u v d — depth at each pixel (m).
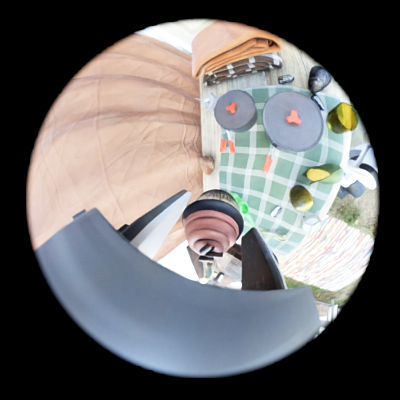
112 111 0.117
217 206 0.063
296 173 0.196
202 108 0.312
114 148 0.183
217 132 0.335
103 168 0.171
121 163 0.214
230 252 0.536
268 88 0.113
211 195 0.078
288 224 0.268
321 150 0.101
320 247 0.450
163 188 0.397
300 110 0.067
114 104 0.107
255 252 0.052
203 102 0.255
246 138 0.270
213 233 0.056
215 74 0.145
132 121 0.172
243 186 0.366
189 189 0.495
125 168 0.225
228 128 0.237
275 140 0.147
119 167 0.210
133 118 0.171
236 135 0.289
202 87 0.242
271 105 0.107
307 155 0.145
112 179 0.196
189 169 0.487
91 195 0.146
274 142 0.151
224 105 0.201
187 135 0.381
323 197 0.136
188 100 0.277
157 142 0.303
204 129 0.367
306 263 0.613
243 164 0.326
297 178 0.198
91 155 0.126
